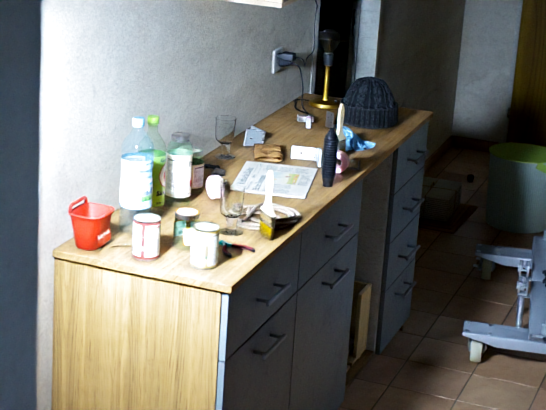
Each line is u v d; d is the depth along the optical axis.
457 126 8.285
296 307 4.246
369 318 5.288
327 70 5.422
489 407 5.090
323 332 4.562
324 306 4.524
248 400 3.965
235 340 3.781
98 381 3.900
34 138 2.470
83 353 3.896
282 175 4.557
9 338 2.502
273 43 5.207
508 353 5.547
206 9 4.567
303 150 4.753
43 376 3.911
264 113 5.239
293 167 4.646
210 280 3.679
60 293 3.876
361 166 4.716
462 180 7.692
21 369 2.563
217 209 4.223
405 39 6.968
